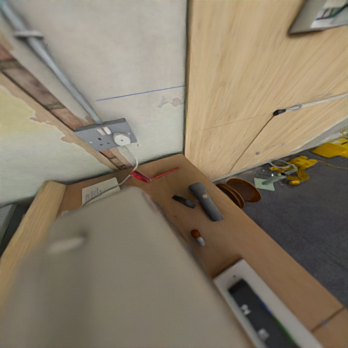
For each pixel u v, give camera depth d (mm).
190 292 71
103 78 215
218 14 185
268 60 282
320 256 755
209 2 171
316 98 513
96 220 112
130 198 128
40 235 269
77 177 439
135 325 62
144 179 352
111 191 378
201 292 73
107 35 174
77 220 114
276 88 374
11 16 128
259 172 1364
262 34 230
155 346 57
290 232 874
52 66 169
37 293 54
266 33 231
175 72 247
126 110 282
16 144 263
